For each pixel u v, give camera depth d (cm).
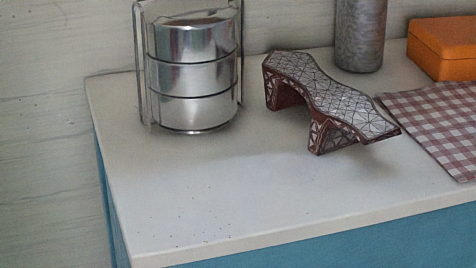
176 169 80.5
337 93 84.4
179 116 85.3
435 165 80.7
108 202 109.6
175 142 85.8
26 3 95.5
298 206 73.9
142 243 68.5
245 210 73.4
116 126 89.5
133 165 81.2
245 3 105.8
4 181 108.3
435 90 96.3
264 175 79.2
